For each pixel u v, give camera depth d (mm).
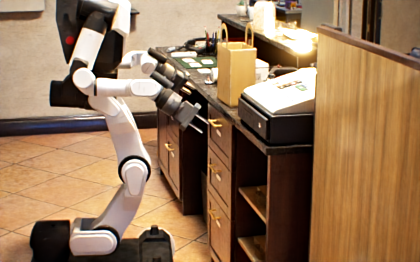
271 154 2773
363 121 2276
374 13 6353
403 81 2014
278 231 2869
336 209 2519
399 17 6310
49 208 4584
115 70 3307
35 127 6168
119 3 3093
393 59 2063
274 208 2842
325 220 2621
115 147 3319
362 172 2303
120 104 3396
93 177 5152
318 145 2649
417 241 1983
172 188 4668
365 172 2281
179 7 6211
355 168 2352
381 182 2178
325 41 2533
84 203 4671
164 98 2976
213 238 3677
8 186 4963
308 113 2809
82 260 3472
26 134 6165
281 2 8481
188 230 4267
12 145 5887
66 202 4686
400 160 2056
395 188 2093
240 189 3241
